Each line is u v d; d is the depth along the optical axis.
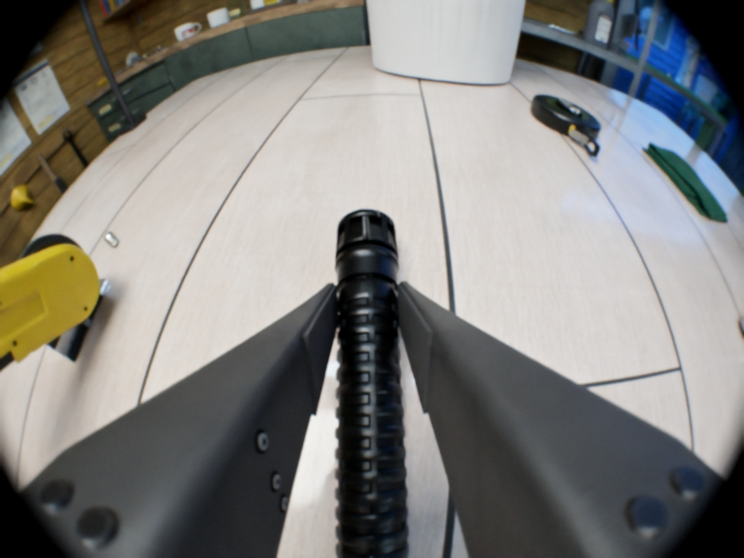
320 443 0.109
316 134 0.260
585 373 0.114
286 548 0.080
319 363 0.075
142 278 0.170
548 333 0.129
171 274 0.169
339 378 0.102
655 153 0.244
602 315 0.130
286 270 0.163
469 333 0.057
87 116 0.728
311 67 0.465
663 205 0.188
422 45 0.307
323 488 0.097
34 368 0.124
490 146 0.233
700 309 0.118
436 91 0.327
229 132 0.296
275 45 0.634
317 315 0.078
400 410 0.095
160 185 0.245
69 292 0.110
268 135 0.272
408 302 0.094
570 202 0.186
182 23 0.805
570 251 0.158
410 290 0.105
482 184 0.199
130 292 0.163
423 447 0.105
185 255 0.178
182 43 0.576
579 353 0.120
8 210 0.431
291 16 0.552
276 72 0.478
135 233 0.202
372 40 0.366
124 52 0.770
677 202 0.193
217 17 0.680
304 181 0.212
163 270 0.172
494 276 0.151
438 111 0.282
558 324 0.131
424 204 0.187
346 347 0.106
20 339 0.070
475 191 0.194
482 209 0.183
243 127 0.298
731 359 0.087
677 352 0.106
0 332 0.056
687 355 0.103
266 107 0.333
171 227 0.199
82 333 0.140
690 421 0.079
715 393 0.080
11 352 0.062
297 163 0.229
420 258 0.161
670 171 0.219
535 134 0.253
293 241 0.176
